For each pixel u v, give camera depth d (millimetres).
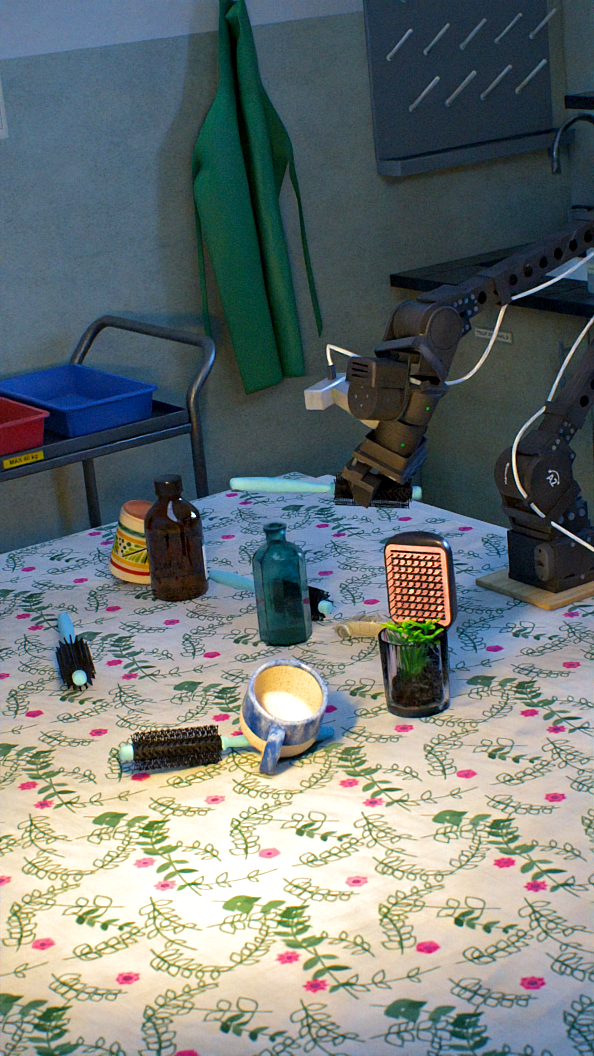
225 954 1762
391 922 1789
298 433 4690
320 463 4746
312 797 2056
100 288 4302
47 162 4168
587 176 4978
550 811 1973
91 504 4325
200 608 2651
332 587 2682
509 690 2280
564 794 2007
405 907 1813
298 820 2007
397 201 4726
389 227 4727
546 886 1826
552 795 2007
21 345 4217
